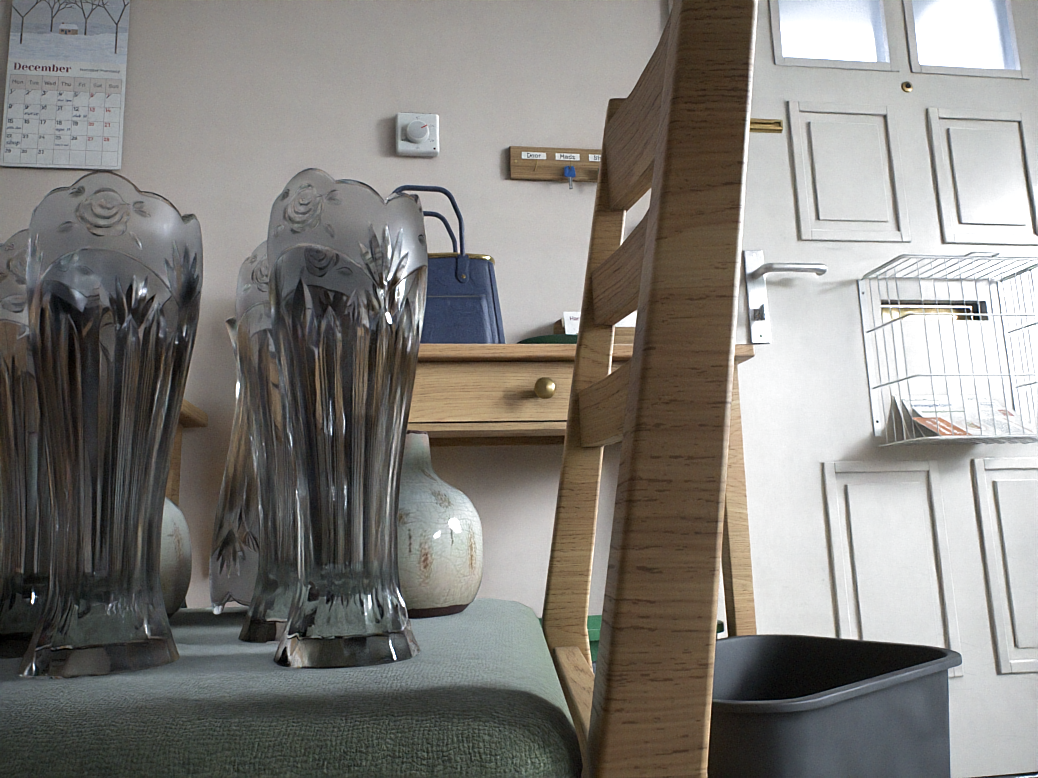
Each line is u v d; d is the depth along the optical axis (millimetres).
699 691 247
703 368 266
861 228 1753
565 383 1286
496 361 1277
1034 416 1736
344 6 1662
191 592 1425
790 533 1610
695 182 278
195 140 1567
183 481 1455
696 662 249
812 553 1609
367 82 1640
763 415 1645
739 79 285
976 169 1816
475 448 1544
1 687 292
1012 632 1643
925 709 751
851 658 908
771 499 1616
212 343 1505
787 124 1771
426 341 1384
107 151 1528
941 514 1656
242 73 1604
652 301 270
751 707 610
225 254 1537
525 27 1715
